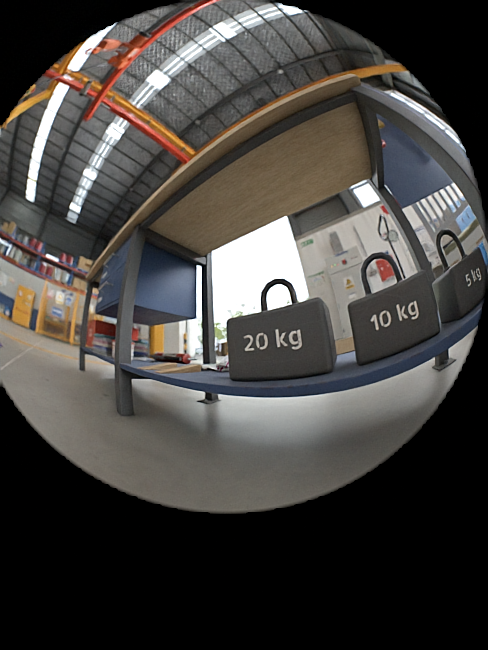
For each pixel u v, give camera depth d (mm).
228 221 819
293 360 230
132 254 691
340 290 3127
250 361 267
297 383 187
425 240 2348
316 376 201
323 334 222
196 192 660
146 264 794
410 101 2885
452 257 402
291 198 706
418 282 146
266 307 354
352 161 519
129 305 601
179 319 933
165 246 871
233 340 302
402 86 2801
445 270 130
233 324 316
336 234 3865
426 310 125
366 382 127
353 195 4457
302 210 5631
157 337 2066
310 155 522
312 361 213
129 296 615
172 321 988
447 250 440
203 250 1019
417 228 2553
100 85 1762
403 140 477
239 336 299
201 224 825
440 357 200
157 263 849
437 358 214
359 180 595
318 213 5279
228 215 785
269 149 511
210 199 697
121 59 934
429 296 127
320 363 205
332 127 414
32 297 4192
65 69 867
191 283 986
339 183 622
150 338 2078
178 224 812
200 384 265
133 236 753
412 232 424
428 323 117
